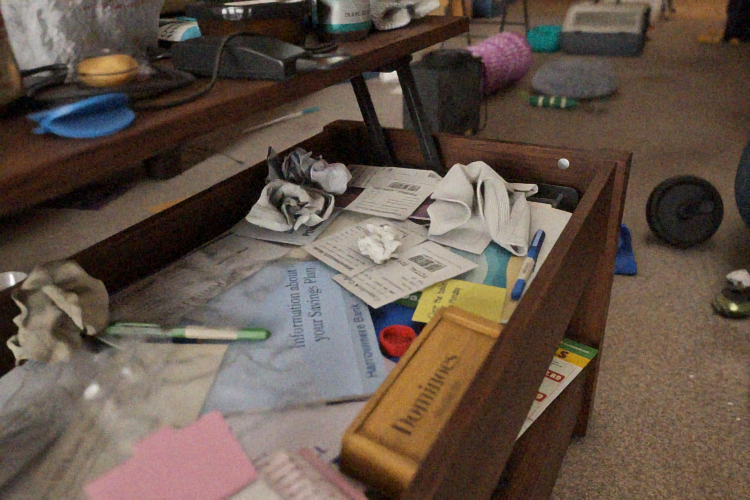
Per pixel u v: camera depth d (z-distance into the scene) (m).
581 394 0.931
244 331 0.541
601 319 0.893
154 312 0.579
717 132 2.408
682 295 1.367
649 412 1.044
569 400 0.809
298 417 0.471
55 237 1.748
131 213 1.884
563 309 0.622
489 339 0.511
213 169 2.219
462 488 0.389
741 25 4.081
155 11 0.654
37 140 0.383
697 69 3.439
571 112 2.736
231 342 0.545
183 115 0.428
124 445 0.441
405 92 0.876
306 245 0.680
